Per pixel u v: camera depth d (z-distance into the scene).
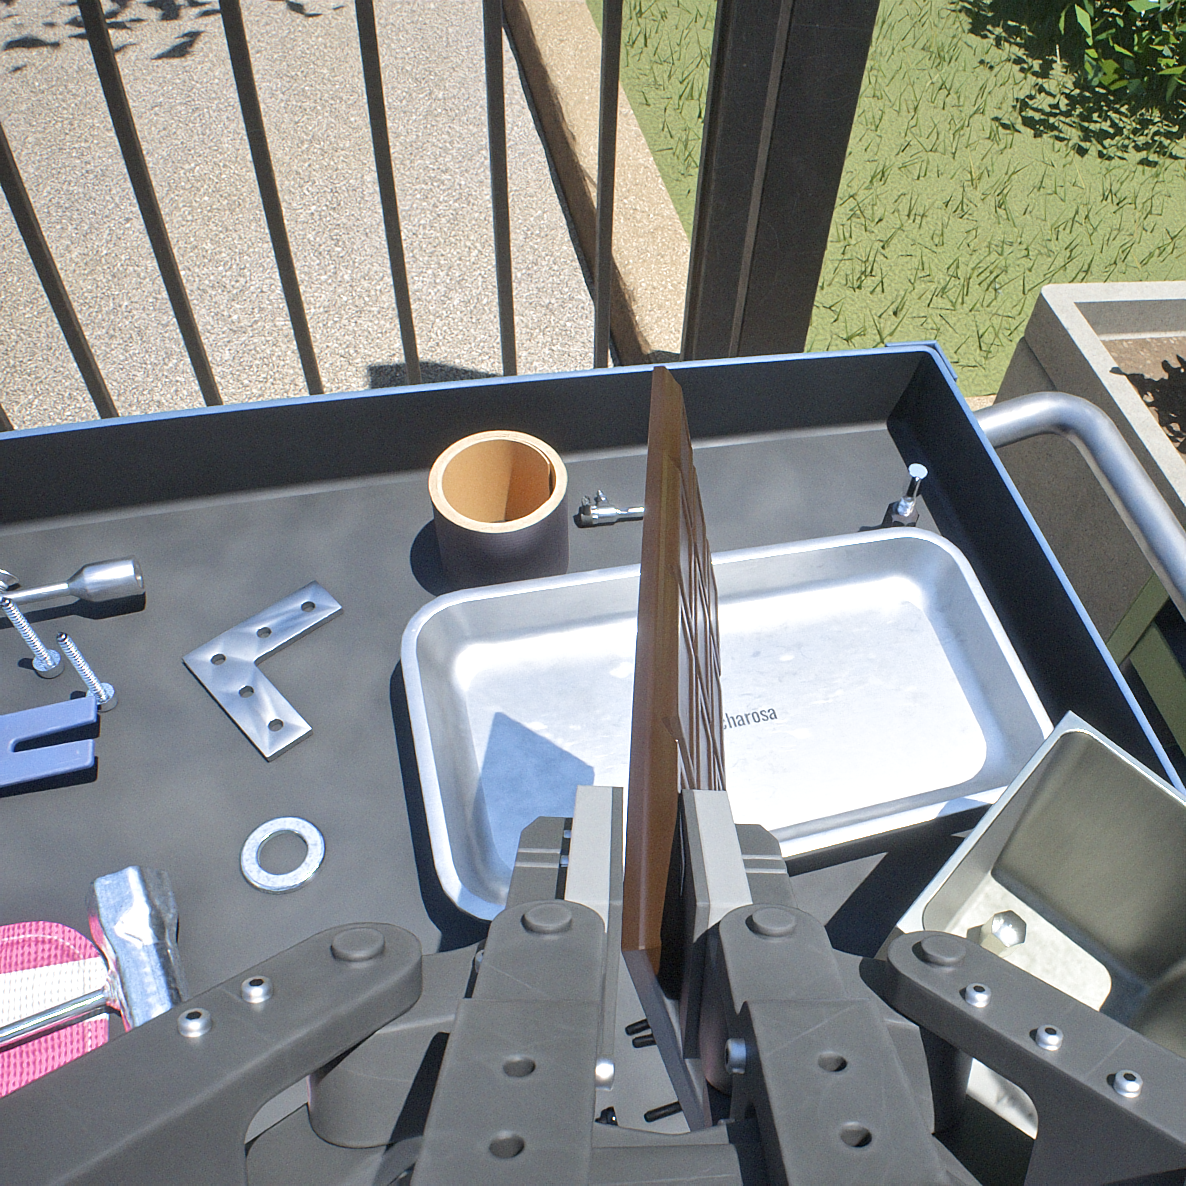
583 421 0.478
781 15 1.066
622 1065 0.346
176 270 0.981
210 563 0.418
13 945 0.317
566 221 1.902
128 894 0.316
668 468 0.221
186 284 1.608
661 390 0.245
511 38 2.251
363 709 0.397
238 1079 0.081
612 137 1.041
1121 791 0.345
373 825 0.372
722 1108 0.114
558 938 0.108
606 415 0.480
